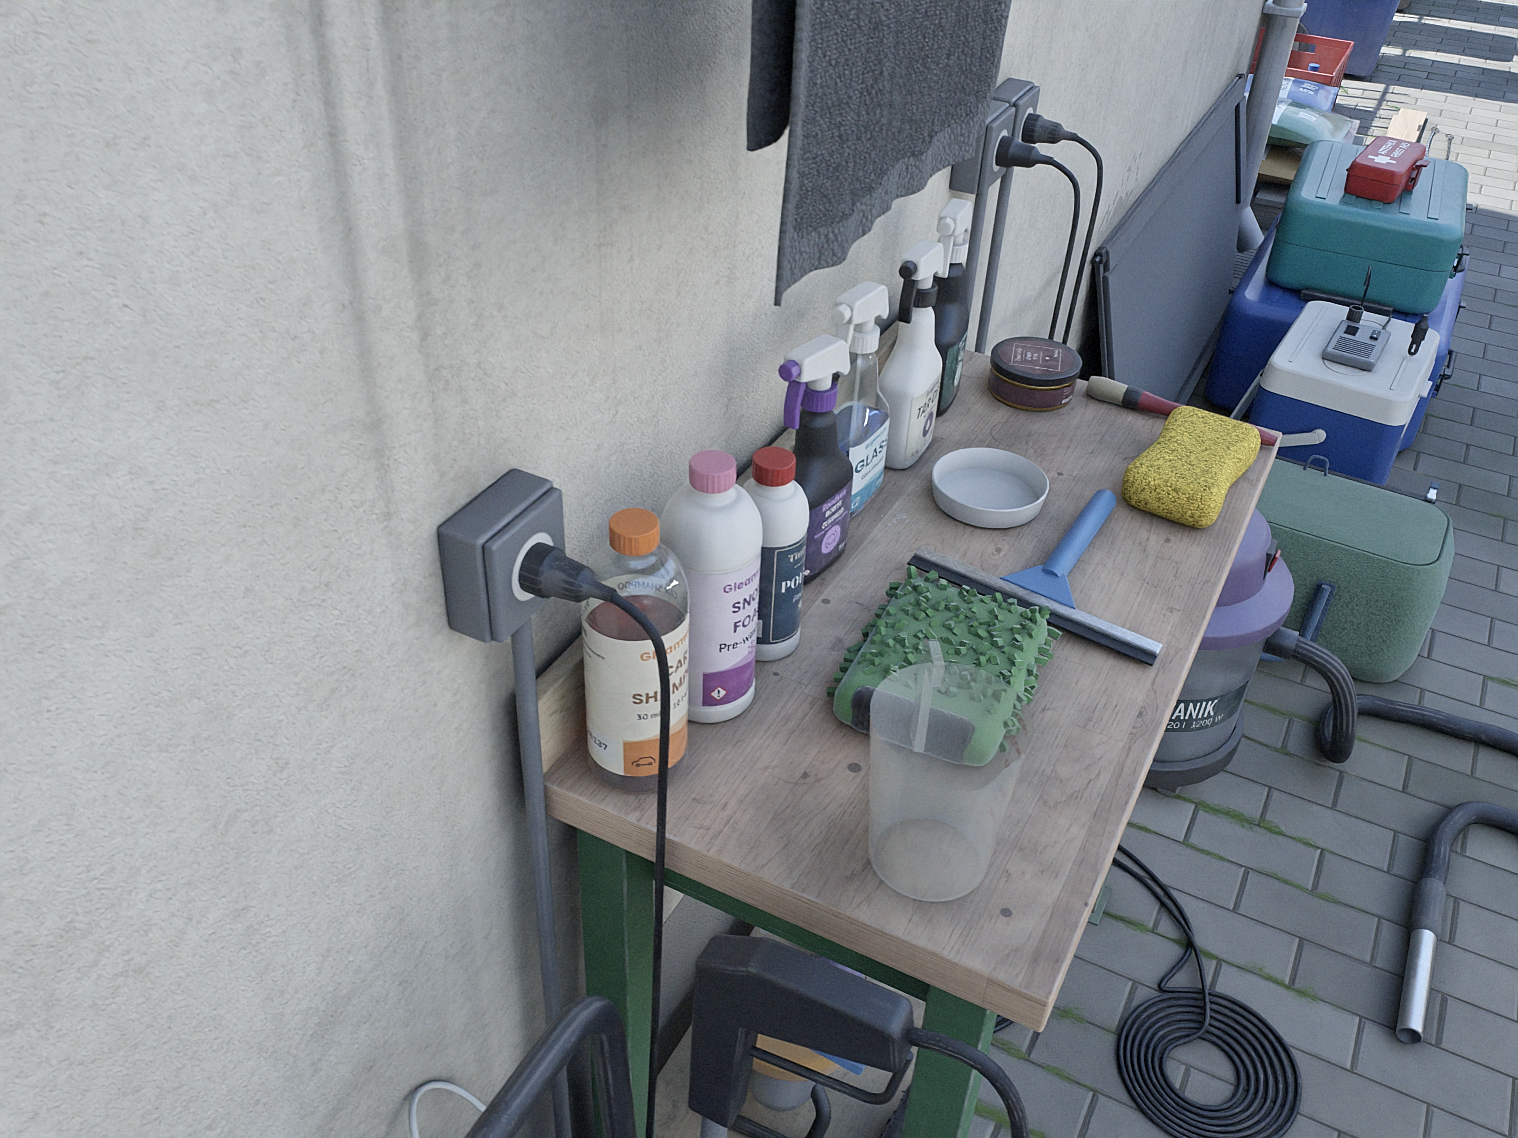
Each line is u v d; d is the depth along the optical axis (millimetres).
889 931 993
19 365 587
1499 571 2796
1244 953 1997
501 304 895
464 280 852
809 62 729
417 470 869
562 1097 1347
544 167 891
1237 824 2203
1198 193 3248
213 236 661
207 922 820
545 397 980
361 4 701
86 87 575
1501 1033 1902
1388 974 1976
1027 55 1795
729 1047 1003
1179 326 3207
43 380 600
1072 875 1041
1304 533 2417
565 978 1353
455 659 981
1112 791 1114
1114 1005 1917
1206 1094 1809
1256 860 2143
